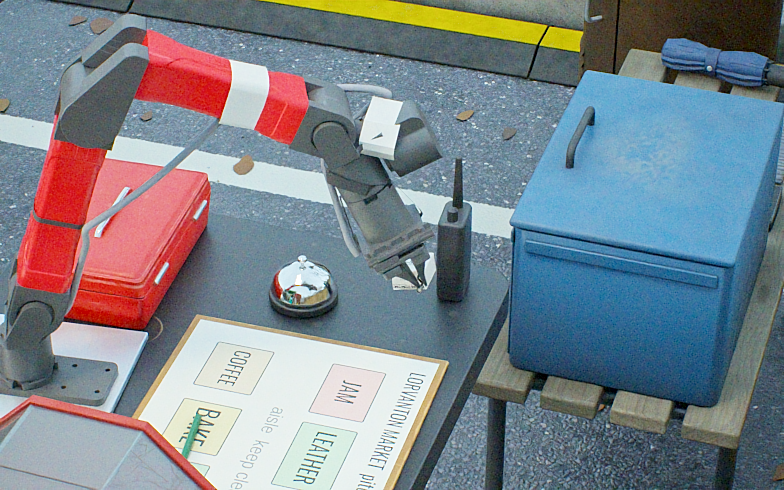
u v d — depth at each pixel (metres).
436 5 4.508
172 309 2.336
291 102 2.015
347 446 2.121
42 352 2.163
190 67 1.982
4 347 2.133
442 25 4.358
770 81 3.309
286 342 2.273
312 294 2.310
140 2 4.507
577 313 2.611
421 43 4.335
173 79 1.982
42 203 2.051
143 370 2.239
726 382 2.678
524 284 2.613
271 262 2.417
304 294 2.308
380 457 2.106
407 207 2.168
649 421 2.623
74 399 2.167
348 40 4.368
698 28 3.553
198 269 2.405
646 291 2.553
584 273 2.570
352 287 2.374
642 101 2.809
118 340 2.268
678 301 2.546
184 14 4.471
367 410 2.171
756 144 2.713
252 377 2.219
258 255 2.430
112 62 1.951
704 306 2.536
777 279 2.879
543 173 2.650
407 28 4.362
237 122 2.023
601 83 2.852
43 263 2.089
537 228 2.551
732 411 2.627
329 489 2.063
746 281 2.703
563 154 2.690
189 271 2.401
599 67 3.713
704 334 2.562
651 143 2.715
